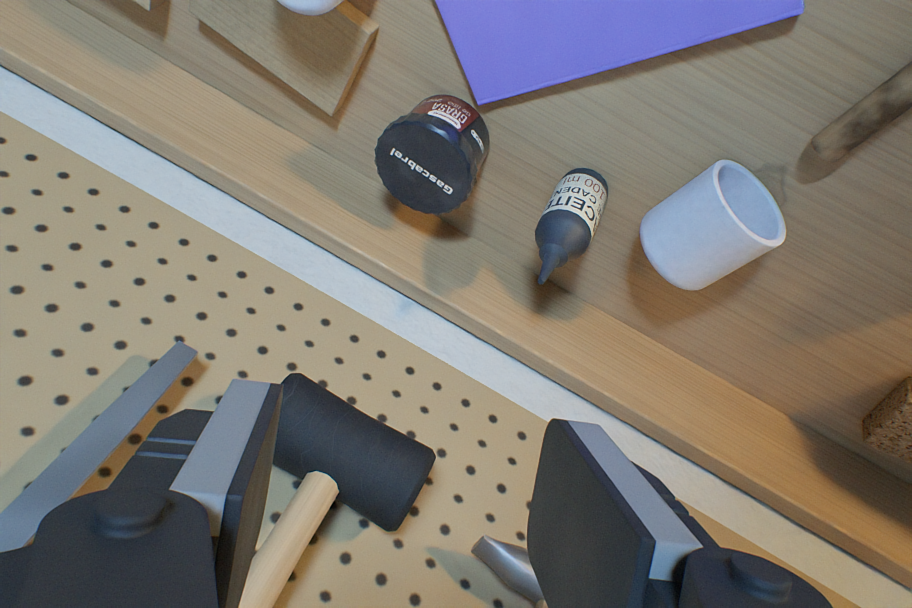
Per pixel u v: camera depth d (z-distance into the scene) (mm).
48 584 53
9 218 542
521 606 492
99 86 641
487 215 667
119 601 53
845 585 617
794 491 628
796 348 636
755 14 478
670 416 632
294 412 439
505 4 532
